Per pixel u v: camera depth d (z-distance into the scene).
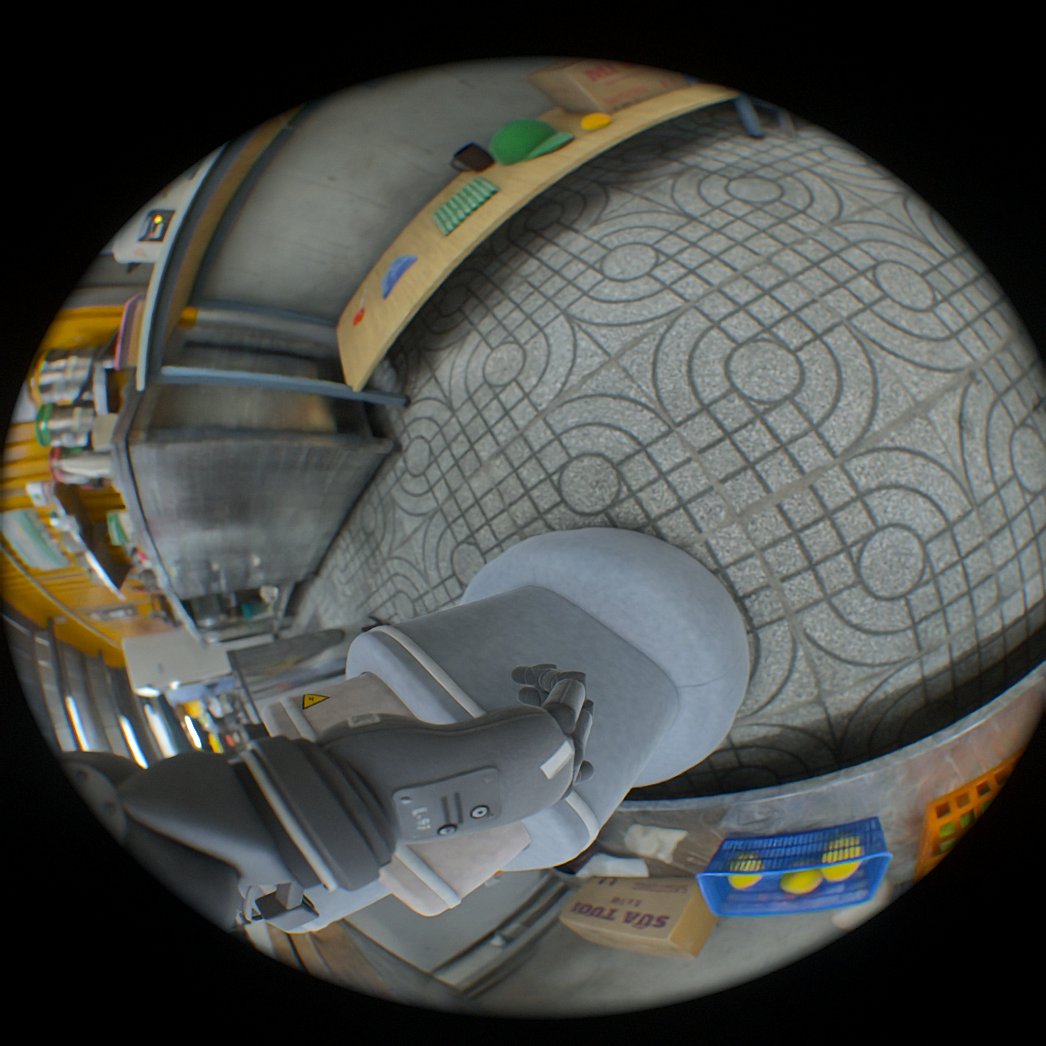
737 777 0.484
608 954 0.252
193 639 2.167
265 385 0.593
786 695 0.441
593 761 0.238
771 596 0.460
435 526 0.922
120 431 0.315
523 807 0.103
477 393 0.781
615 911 0.311
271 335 0.770
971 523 0.227
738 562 0.490
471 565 0.851
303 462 0.779
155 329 0.258
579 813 0.189
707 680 0.369
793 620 0.438
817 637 0.412
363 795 0.067
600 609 0.447
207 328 0.566
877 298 0.248
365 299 0.765
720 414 0.476
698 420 0.500
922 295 0.179
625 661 0.385
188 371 0.413
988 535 0.202
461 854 0.150
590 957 0.252
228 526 0.813
